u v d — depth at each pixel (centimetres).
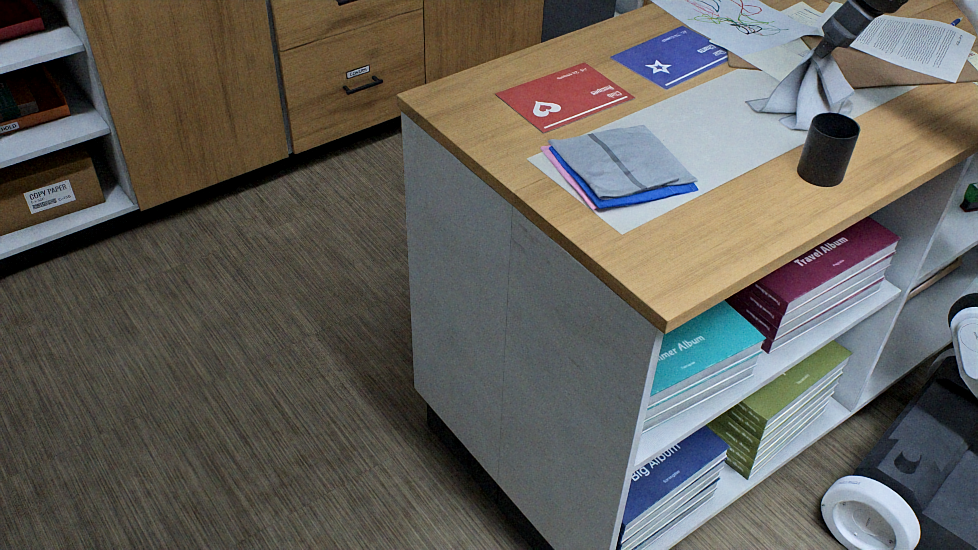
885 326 198.2
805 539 204.1
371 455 217.4
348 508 206.8
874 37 185.3
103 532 200.7
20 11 242.4
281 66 267.7
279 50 264.0
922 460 194.5
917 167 154.5
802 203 146.5
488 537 202.4
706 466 185.6
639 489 179.2
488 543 201.3
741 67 176.2
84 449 216.5
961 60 180.1
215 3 243.6
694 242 138.8
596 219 142.2
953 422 204.9
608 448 154.5
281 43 262.8
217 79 256.9
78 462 213.8
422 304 196.1
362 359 239.4
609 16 352.8
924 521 190.7
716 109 165.7
